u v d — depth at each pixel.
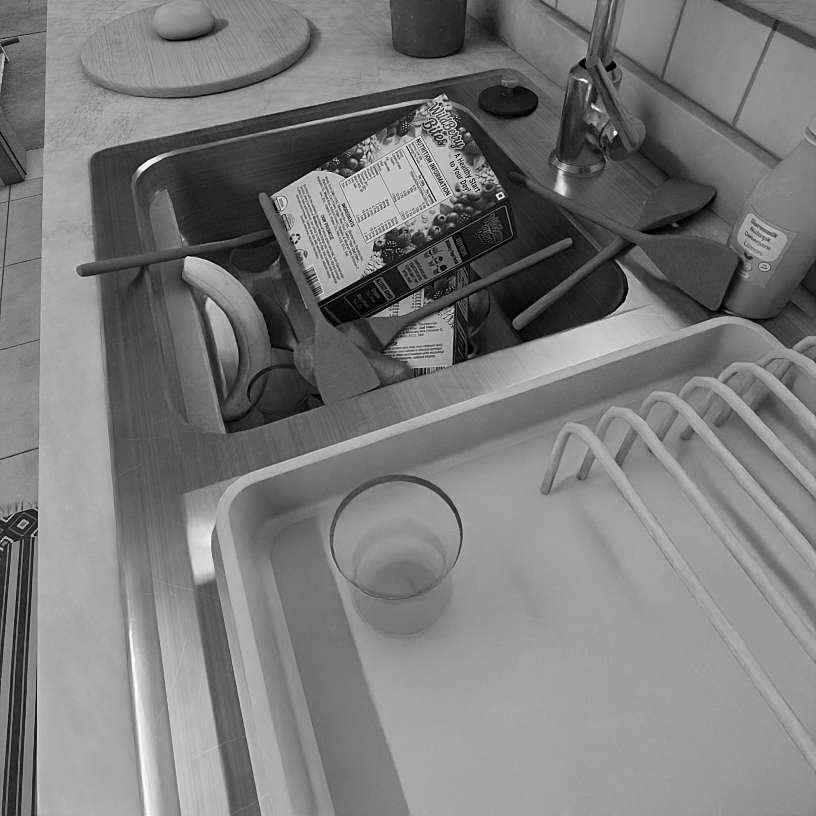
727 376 0.310
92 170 0.568
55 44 0.776
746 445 0.358
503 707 0.272
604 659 0.284
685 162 0.522
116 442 0.367
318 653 0.288
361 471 0.332
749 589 0.303
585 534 0.324
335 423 0.375
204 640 0.293
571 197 0.525
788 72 0.421
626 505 0.335
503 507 0.336
